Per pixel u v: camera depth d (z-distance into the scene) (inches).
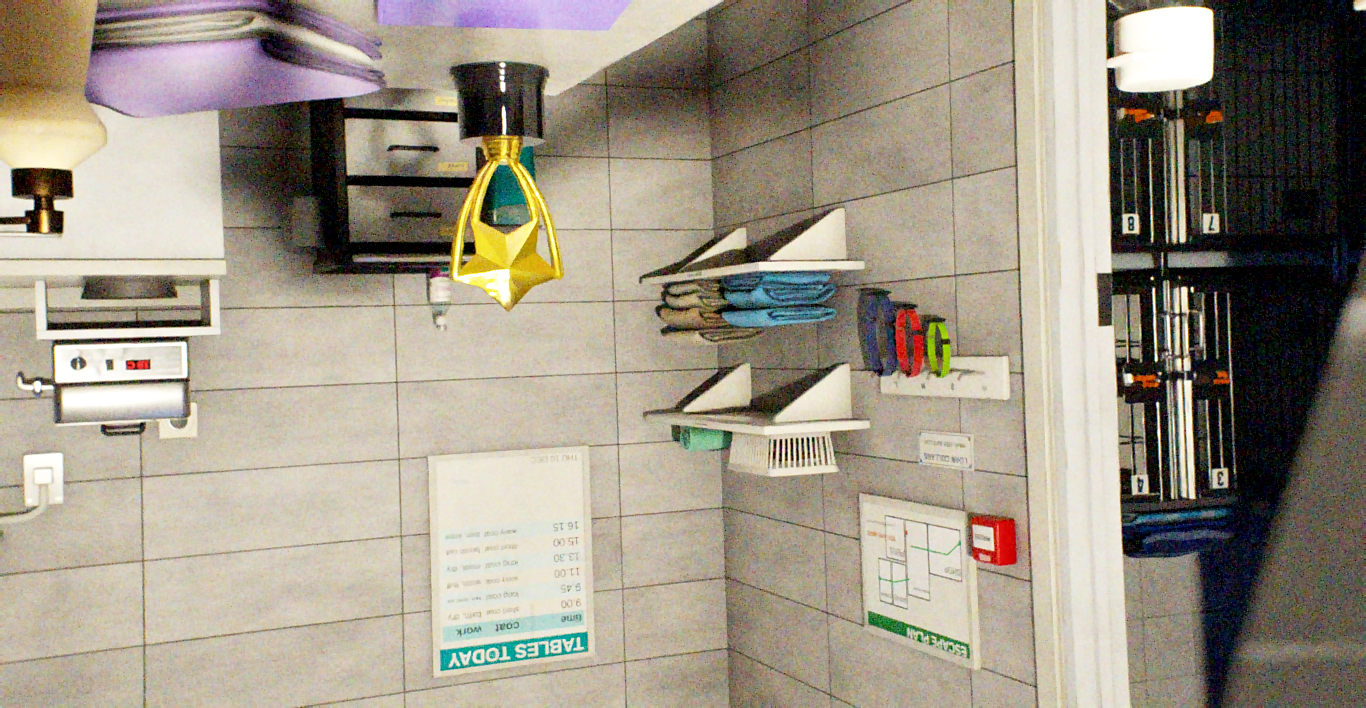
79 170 114.58
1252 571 186.68
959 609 113.68
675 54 155.46
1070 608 101.79
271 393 137.96
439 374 144.46
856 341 128.39
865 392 127.18
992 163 108.58
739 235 148.75
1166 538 151.78
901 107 120.32
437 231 126.08
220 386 136.14
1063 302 101.79
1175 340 147.36
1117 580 103.22
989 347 109.56
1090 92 102.37
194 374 135.26
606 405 151.61
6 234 111.26
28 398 129.84
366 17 41.34
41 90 31.69
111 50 39.66
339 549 140.29
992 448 109.62
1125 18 18.59
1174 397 147.19
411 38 44.22
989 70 108.68
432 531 143.36
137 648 133.09
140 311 133.52
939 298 115.73
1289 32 160.58
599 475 151.17
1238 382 168.36
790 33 138.69
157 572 133.80
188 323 135.12
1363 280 2.01
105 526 132.13
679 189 155.40
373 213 123.87
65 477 130.90
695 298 139.34
